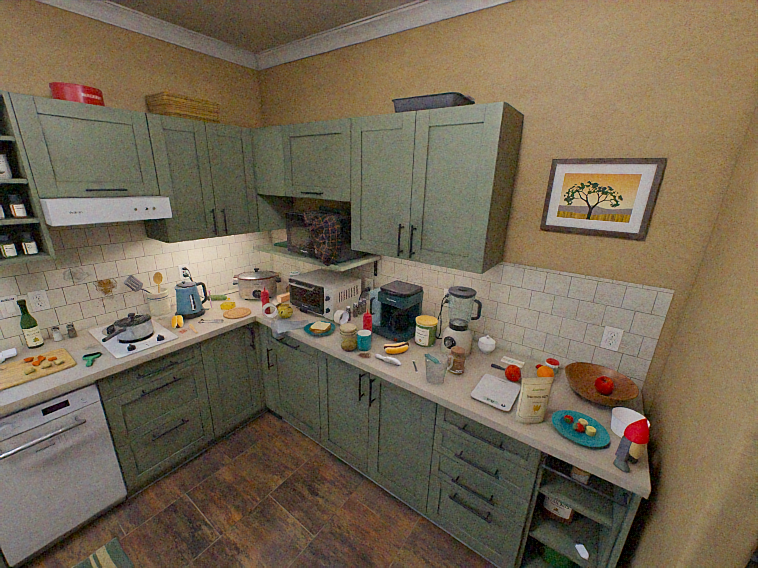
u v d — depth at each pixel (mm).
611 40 1285
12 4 1503
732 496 727
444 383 1527
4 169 1411
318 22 1889
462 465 1500
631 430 1072
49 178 1485
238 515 1807
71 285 1868
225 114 2377
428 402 1531
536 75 1458
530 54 1453
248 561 1593
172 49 2036
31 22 1559
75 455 1564
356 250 2066
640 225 1352
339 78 2087
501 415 1329
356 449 1964
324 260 1920
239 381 2271
